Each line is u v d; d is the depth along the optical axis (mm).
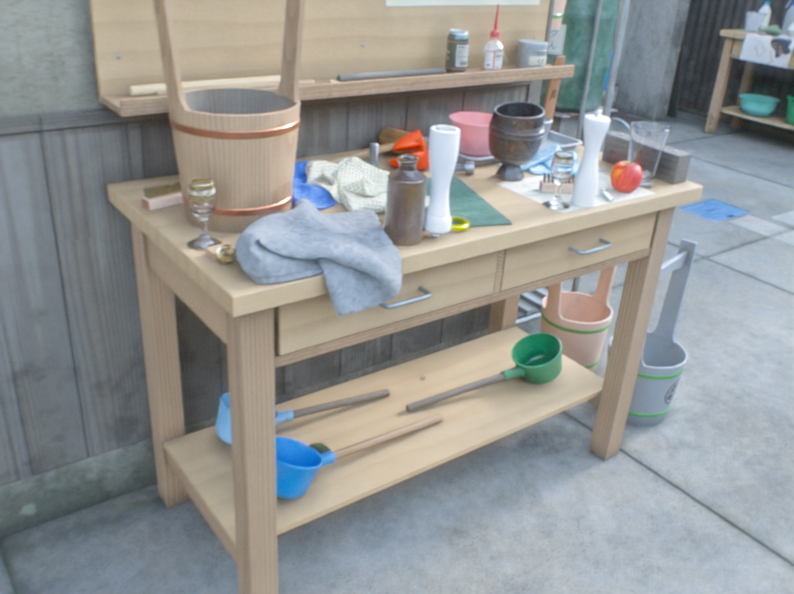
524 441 2196
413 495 1962
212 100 1445
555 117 4352
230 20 1555
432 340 2362
